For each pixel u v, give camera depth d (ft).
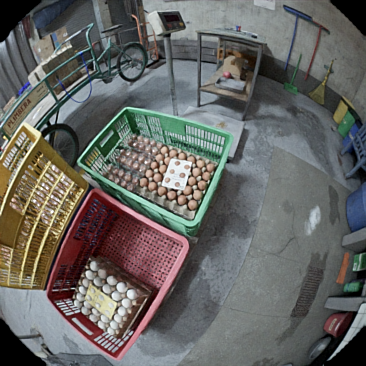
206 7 3.581
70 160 3.509
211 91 3.794
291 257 2.339
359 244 1.552
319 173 3.212
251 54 4.271
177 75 5.828
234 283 2.256
